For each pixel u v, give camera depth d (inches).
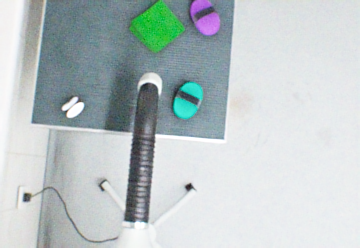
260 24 90.16
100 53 55.64
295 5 90.82
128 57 55.71
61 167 85.96
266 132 88.04
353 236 86.64
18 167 66.01
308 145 88.08
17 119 63.71
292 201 86.89
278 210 86.62
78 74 55.28
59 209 85.17
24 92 65.74
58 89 55.01
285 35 90.12
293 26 90.37
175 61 55.87
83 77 55.26
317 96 89.12
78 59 55.46
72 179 85.81
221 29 56.49
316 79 89.45
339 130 88.60
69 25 55.85
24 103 66.21
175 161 86.85
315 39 90.26
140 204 43.57
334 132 88.52
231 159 87.27
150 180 44.43
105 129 54.73
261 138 87.89
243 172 87.11
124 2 56.39
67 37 55.69
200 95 54.40
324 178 87.55
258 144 87.75
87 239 84.66
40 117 54.59
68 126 54.61
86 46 55.66
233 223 86.07
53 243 84.51
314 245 86.20
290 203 86.84
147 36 55.56
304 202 86.95
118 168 86.33
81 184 85.78
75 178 85.85
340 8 91.11
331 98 89.18
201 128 55.16
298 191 87.12
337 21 90.81
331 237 86.47
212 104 55.50
